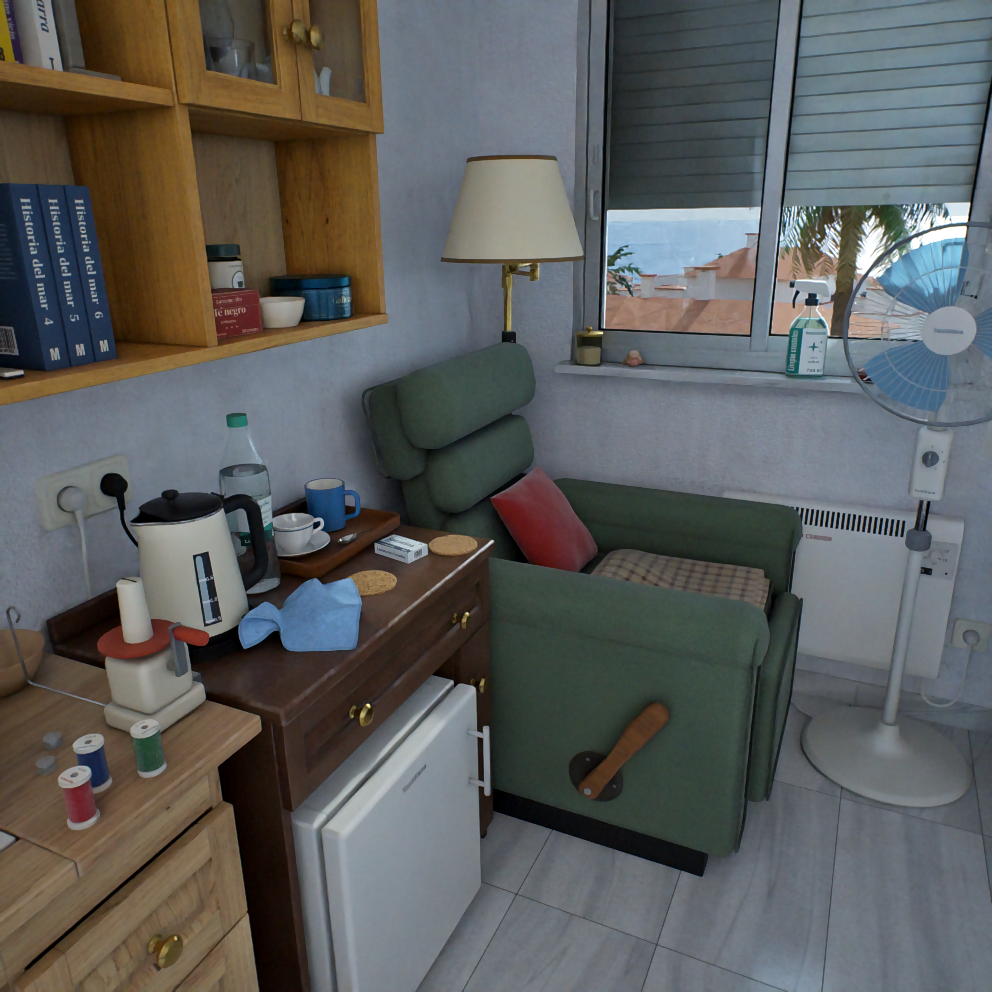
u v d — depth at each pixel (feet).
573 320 7.799
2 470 3.816
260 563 4.336
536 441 8.343
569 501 7.502
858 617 7.213
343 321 4.817
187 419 4.804
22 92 3.132
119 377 3.432
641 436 7.841
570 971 5.025
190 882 3.189
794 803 6.425
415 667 4.657
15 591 3.952
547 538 6.533
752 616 5.079
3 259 3.208
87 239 3.395
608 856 5.919
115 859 2.876
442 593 4.742
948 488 6.822
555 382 8.057
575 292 7.707
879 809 6.350
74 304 3.377
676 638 5.146
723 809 5.398
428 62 6.683
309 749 3.820
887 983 4.923
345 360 6.154
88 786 2.741
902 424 6.826
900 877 5.702
